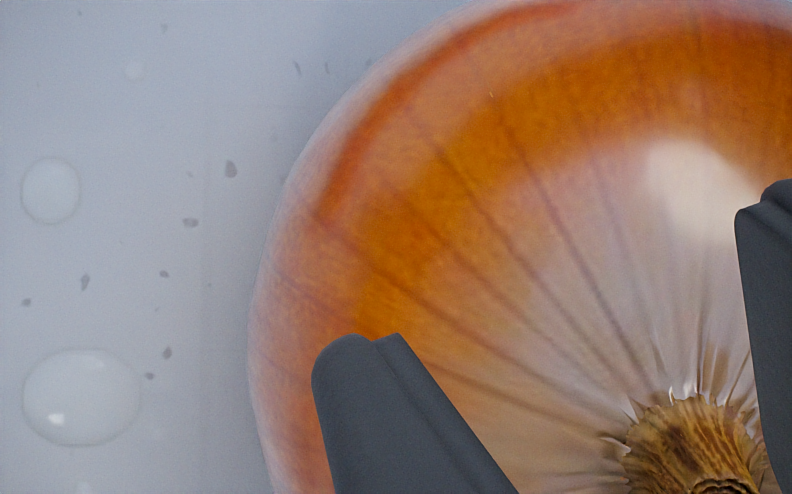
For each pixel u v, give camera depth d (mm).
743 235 67
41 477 234
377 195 182
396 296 178
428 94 185
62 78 235
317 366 63
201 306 239
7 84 234
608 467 172
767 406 70
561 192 174
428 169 179
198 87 239
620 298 171
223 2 240
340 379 61
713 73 179
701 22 184
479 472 56
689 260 171
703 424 167
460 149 179
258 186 241
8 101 234
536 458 173
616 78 178
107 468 236
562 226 173
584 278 172
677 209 172
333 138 192
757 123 176
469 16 194
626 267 171
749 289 68
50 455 234
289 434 189
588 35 183
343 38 243
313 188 190
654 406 170
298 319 187
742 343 171
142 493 236
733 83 179
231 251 240
